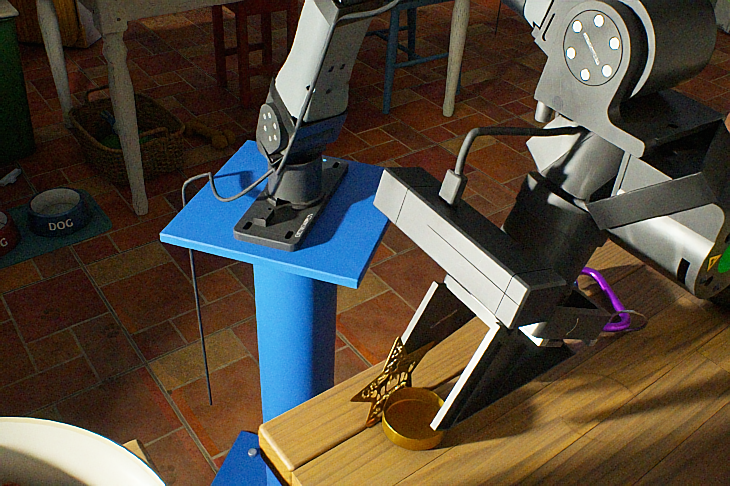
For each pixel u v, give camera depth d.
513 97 3.004
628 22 0.319
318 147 0.757
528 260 0.348
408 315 1.857
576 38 0.345
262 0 2.568
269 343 0.891
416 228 0.383
